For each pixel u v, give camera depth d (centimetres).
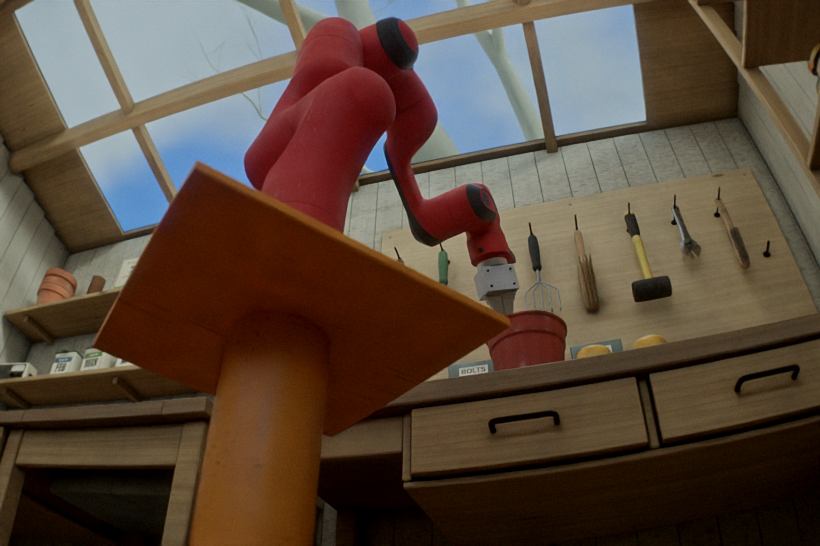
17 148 226.7
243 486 47.8
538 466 92.1
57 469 123.4
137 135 216.1
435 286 56.9
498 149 215.8
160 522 129.3
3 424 120.3
